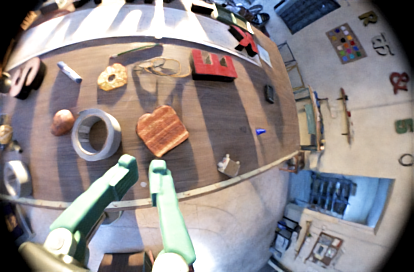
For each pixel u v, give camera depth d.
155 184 0.079
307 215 1.470
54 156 0.111
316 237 1.105
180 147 0.266
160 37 0.236
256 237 1.572
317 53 1.053
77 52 0.124
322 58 1.007
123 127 0.207
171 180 0.092
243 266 1.455
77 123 0.125
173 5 0.253
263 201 1.606
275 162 0.445
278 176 1.820
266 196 1.643
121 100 0.204
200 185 0.284
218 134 0.314
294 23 1.201
